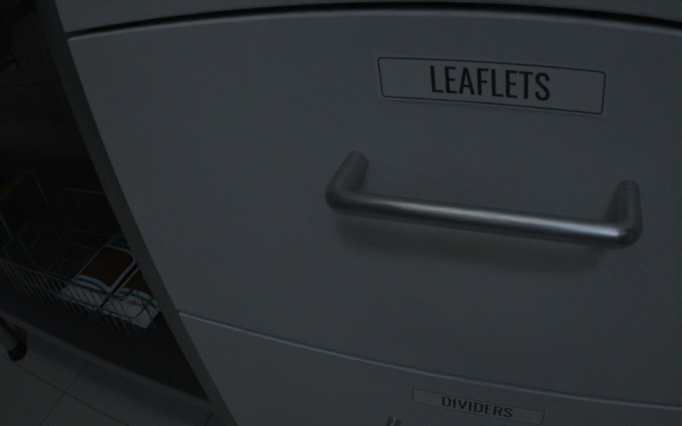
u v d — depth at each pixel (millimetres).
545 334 287
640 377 278
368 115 248
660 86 183
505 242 260
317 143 269
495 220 208
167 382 632
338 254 312
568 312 271
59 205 1032
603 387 295
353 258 309
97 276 785
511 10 198
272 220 316
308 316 360
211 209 332
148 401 841
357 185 275
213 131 291
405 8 215
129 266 818
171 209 349
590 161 216
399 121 243
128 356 674
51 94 1319
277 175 293
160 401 839
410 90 231
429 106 233
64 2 275
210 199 327
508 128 223
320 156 273
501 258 267
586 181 222
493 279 278
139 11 260
